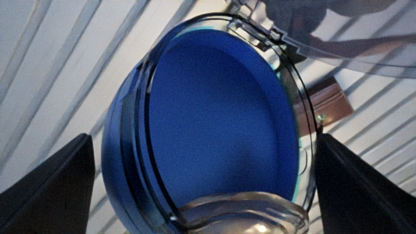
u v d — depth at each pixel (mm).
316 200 518
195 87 100
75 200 81
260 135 109
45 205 67
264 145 109
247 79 114
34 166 446
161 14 312
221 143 99
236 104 108
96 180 454
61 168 74
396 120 420
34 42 321
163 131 89
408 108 408
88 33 319
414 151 459
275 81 112
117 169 80
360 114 409
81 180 84
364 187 67
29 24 322
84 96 373
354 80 376
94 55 334
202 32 99
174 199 85
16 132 407
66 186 76
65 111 377
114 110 87
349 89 391
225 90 107
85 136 89
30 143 403
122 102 83
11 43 321
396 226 57
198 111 98
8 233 56
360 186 69
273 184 106
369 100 405
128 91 82
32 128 389
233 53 112
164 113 91
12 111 371
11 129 388
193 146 93
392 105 403
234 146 102
